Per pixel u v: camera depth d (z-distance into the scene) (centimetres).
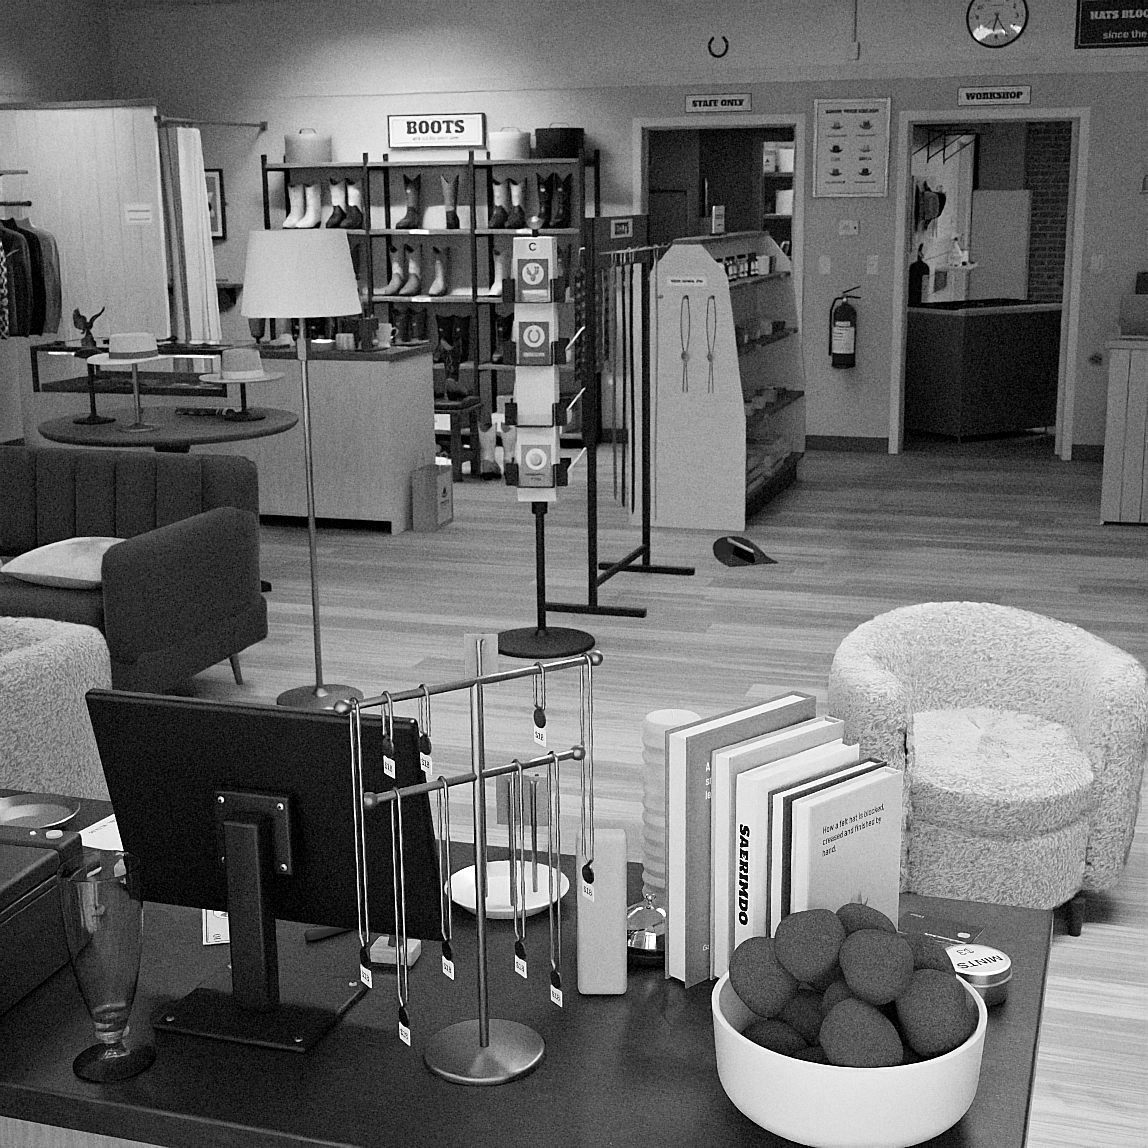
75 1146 150.2
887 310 1055.2
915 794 375.7
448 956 147.2
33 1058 152.1
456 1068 147.9
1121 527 833.9
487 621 665.3
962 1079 133.8
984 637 410.6
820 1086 130.8
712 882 163.4
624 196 1091.4
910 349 1135.5
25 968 162.3
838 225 1053.0
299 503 847.5
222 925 179.0
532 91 1095.1
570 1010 159.9
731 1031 136.0
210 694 572.2
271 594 714.1
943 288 1444.1
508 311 1132.6
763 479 881.1
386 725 148.9
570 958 170.8
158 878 166.5
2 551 592.7
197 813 160.8
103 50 1174.7
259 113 1158.2
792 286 958.7
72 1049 153.6
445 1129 139.8
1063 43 989.2
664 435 837.2
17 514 580.8
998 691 410.6
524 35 1088.0
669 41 1060.2
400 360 828.1
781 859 158.7
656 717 176.6
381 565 767.3
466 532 839.4
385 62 1121.5
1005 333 1109.9
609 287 691.0
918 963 141.3
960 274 1606.3
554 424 603.8
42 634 421.5
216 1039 154.7
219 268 1193.9
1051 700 402.2
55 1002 162.6
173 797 160.8
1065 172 1659.5
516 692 570.6
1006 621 409.9
